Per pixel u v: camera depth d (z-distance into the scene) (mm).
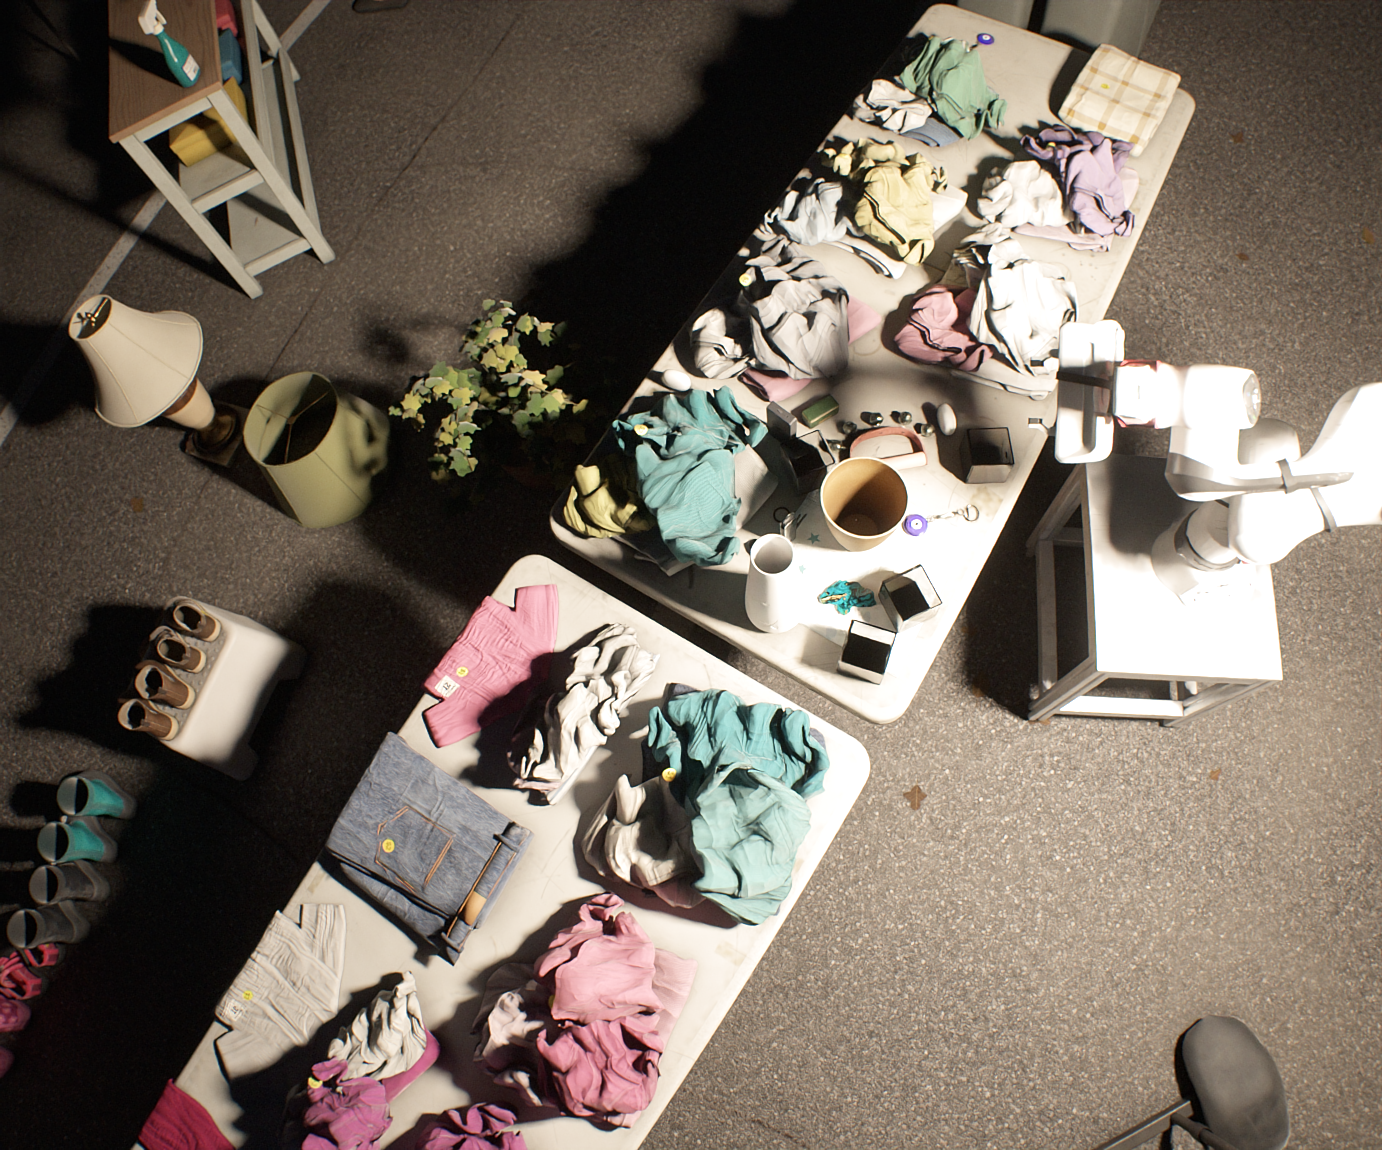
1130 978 1751
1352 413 956
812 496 1590
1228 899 1777
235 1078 1328
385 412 2511
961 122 1791
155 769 2202
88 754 2243
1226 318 2302
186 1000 1968
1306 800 1825
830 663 1480
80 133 3325
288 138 2881
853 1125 1720
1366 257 2325
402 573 2317
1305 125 2536
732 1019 1835
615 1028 1185
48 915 1932
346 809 1416
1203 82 2647
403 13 3268
